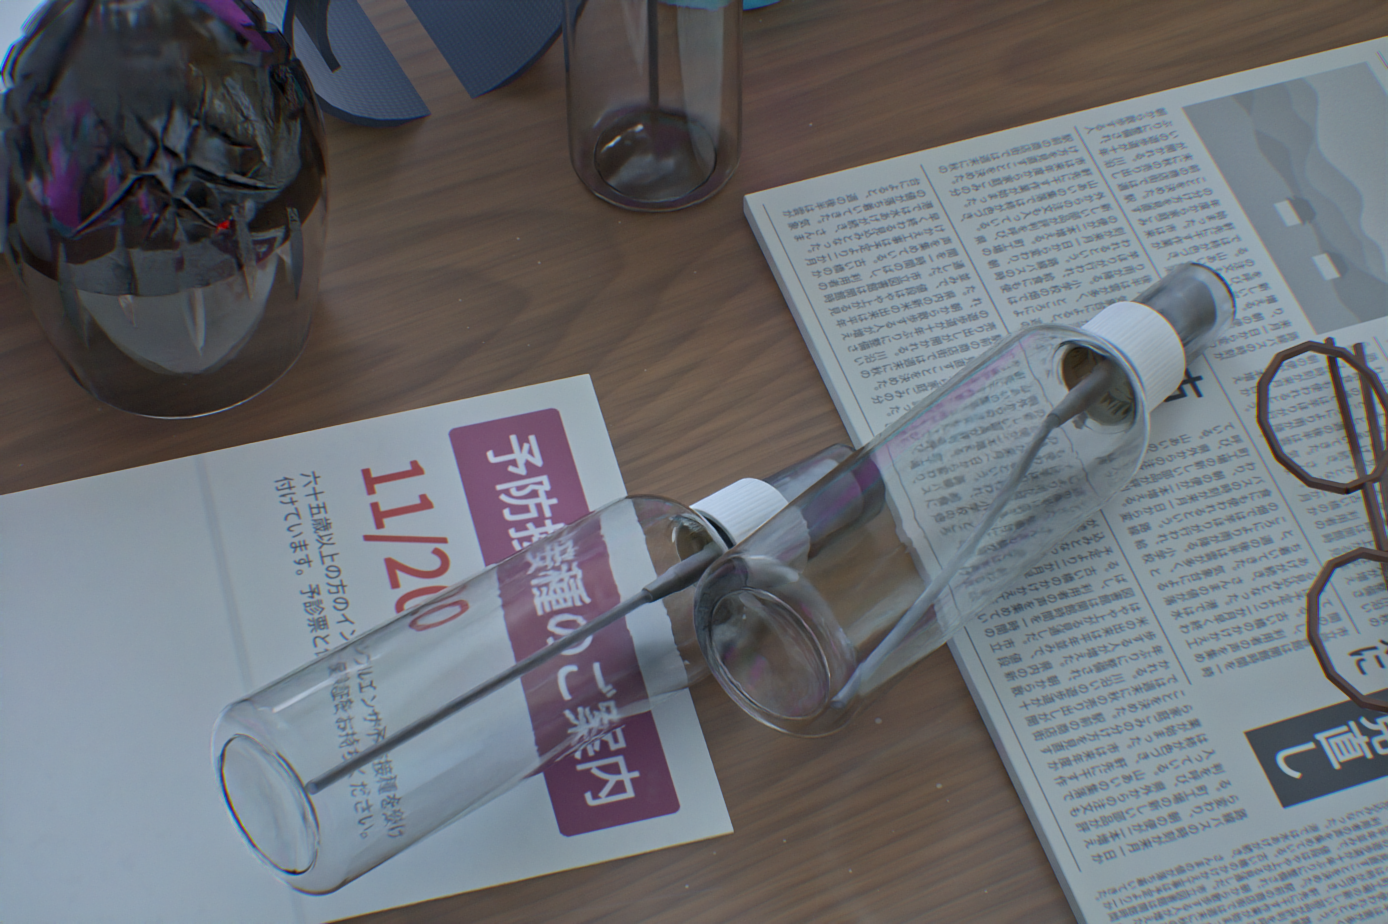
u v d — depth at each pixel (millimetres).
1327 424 887
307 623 857
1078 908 797
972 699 842
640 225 942
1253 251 925
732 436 895
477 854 814
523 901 806
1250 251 925
